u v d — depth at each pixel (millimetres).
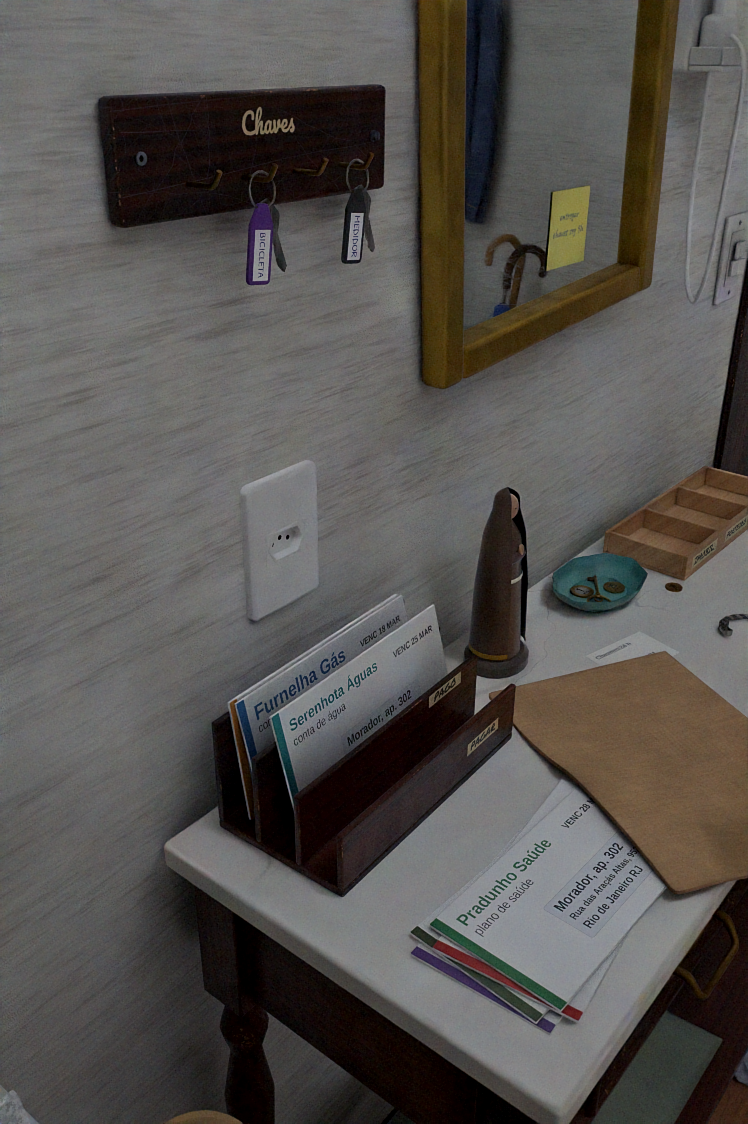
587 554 1288
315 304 815
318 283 811
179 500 762
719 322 1499
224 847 821
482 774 904
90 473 691
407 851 819
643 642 1101
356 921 754
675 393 1448
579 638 1109
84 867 798
